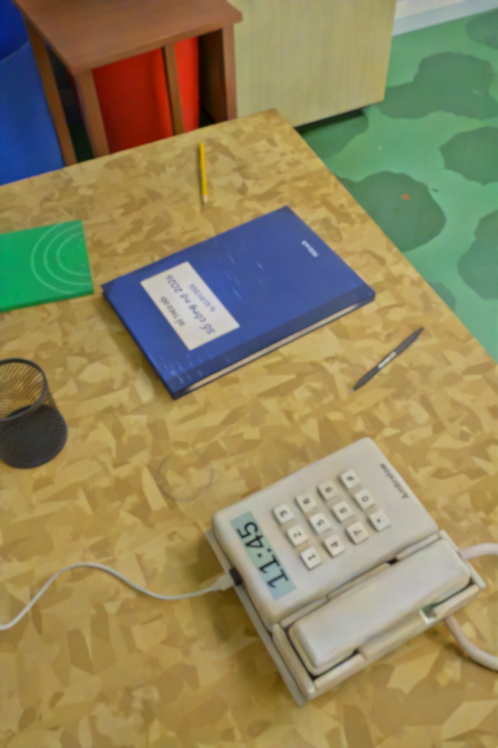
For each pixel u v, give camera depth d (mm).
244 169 1080
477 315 1877
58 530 720
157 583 682
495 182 2218
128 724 606
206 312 878
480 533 705
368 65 2291
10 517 730
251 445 776
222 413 803
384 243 969
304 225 973
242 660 636
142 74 1963
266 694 618
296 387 822
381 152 2331
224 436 784
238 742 595
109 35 1451
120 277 920
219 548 694
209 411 805
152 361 832
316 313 872
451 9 2828
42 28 1477
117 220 1015
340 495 691
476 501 726
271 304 883
